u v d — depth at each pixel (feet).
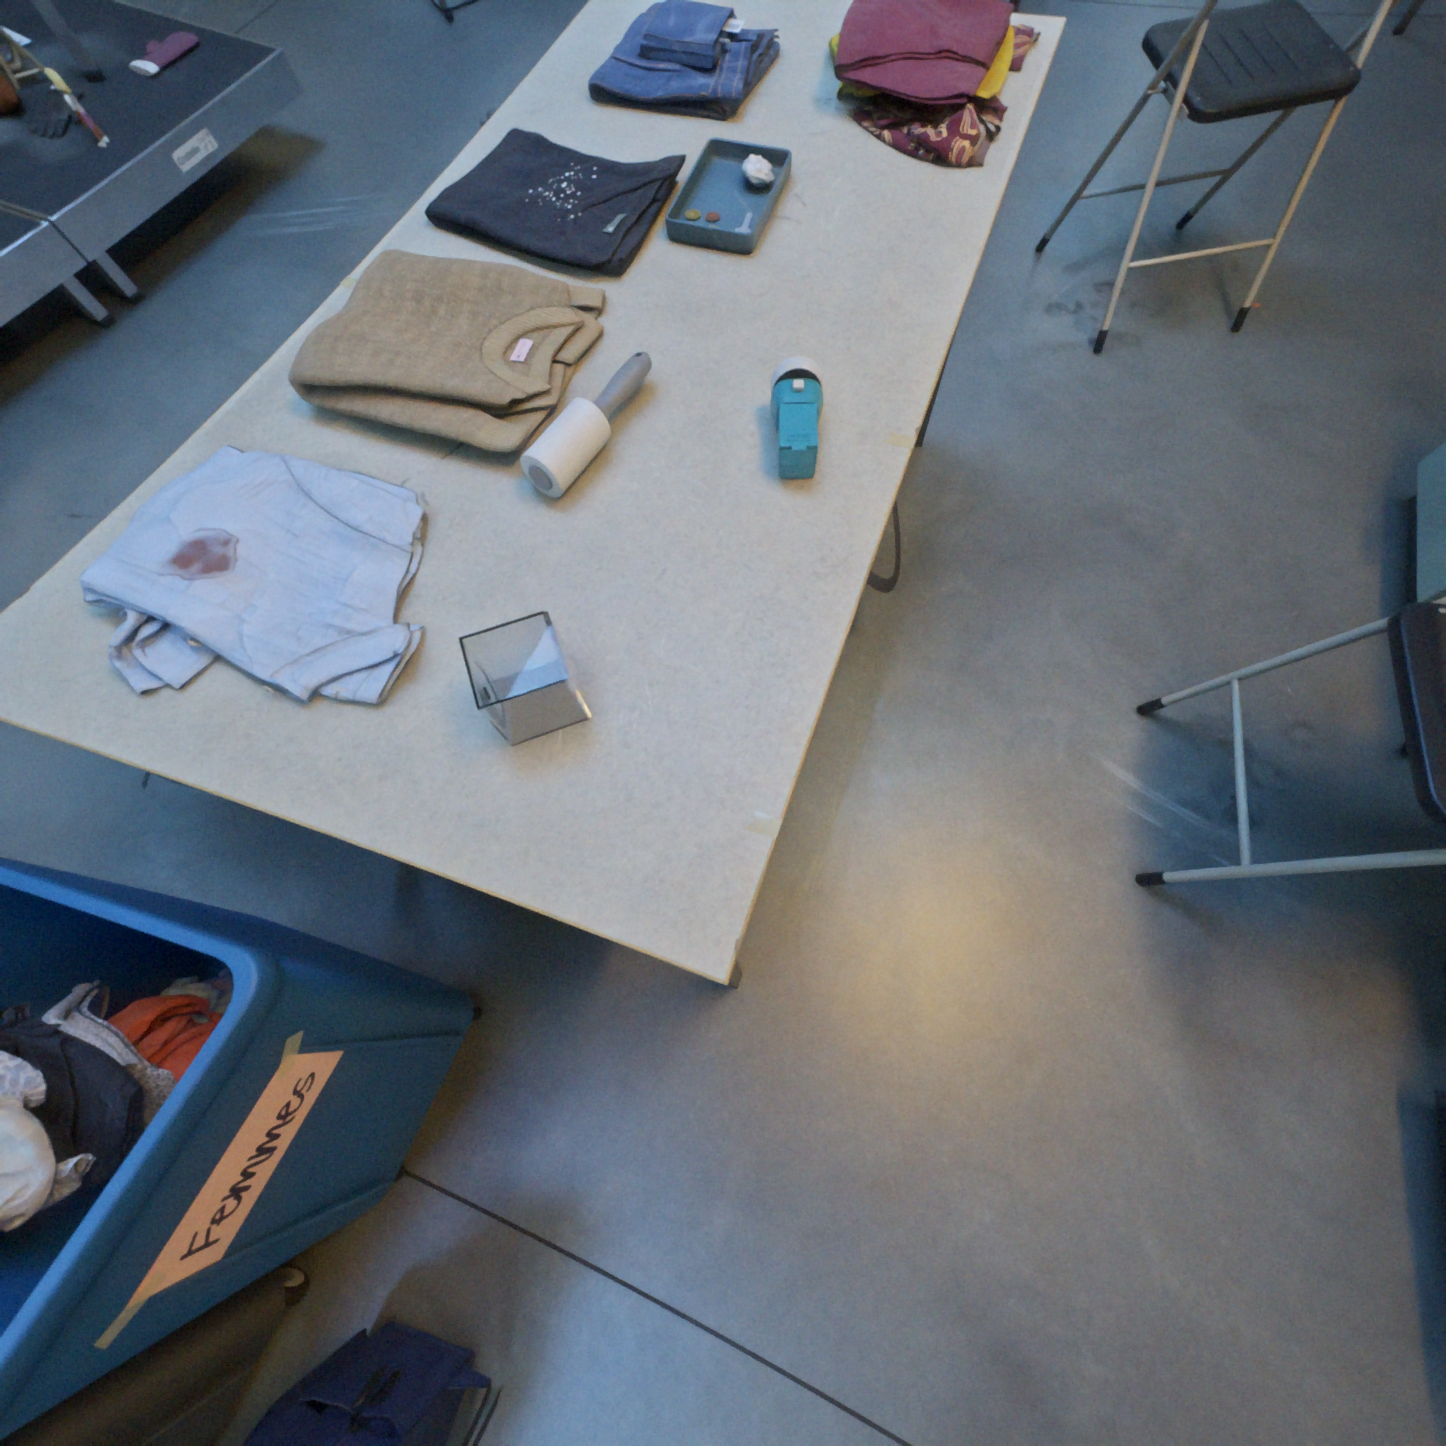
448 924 4.066
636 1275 3.327
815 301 2.729
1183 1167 3.480
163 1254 1.951
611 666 2.006
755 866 1.727
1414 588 4.895
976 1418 3.106
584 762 1.868
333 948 3.337
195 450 2.416
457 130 7.942
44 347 6.377
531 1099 3.653
